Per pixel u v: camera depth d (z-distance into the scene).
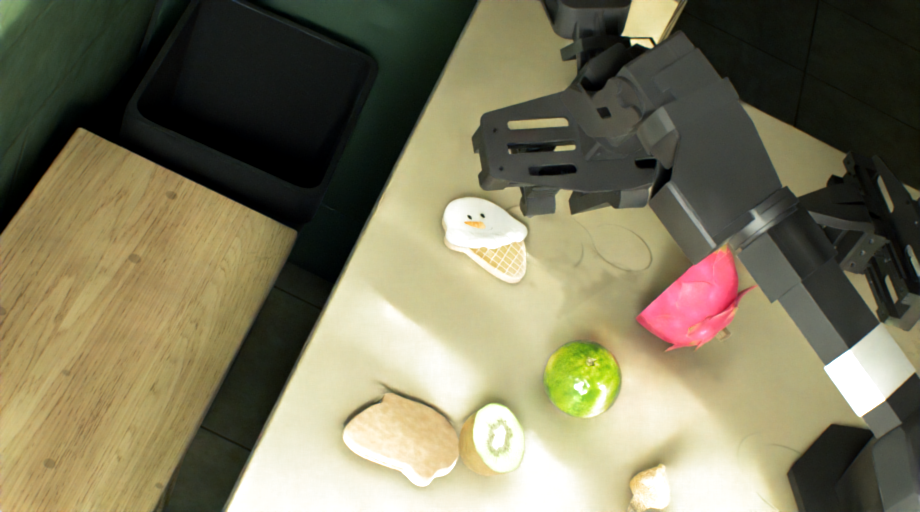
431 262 1.696
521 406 1.606
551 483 1.554
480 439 1.505
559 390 1.589
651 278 1.795
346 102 2.488
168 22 2.588
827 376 1.787
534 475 1.554
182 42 2.408
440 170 1.795
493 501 1.517
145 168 2.108
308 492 1.453
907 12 4.048
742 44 3.683
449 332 1.639
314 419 1.510
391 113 2.582
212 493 2.412
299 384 1.531
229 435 2.492
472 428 1.505
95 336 1.902
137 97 2.229
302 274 2.763
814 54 3.761
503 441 1.520
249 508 1.421
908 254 1.400
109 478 1.781
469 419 1.518
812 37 3.808
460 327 1.649
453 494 1.506
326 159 2.530
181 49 2.424
